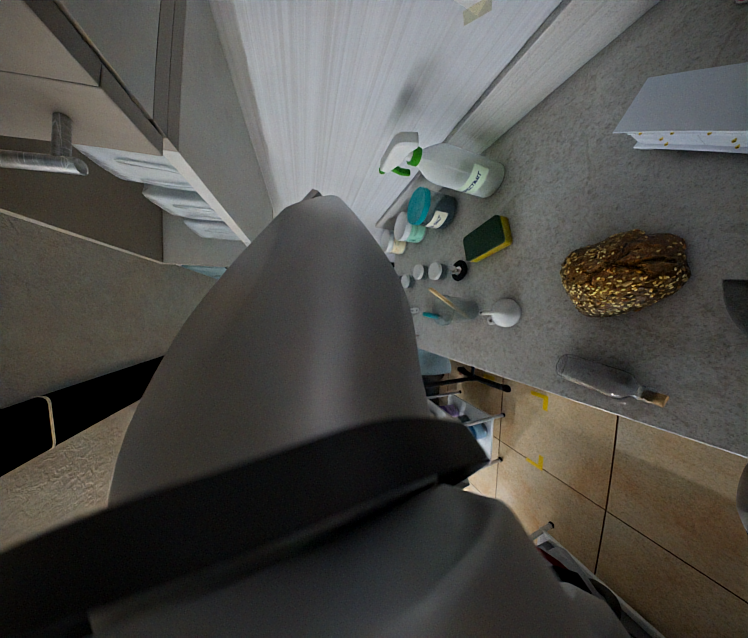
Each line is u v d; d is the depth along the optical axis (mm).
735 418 161
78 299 859
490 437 1233
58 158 114
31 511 647
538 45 240
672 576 602
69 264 819
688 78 144
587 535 846
